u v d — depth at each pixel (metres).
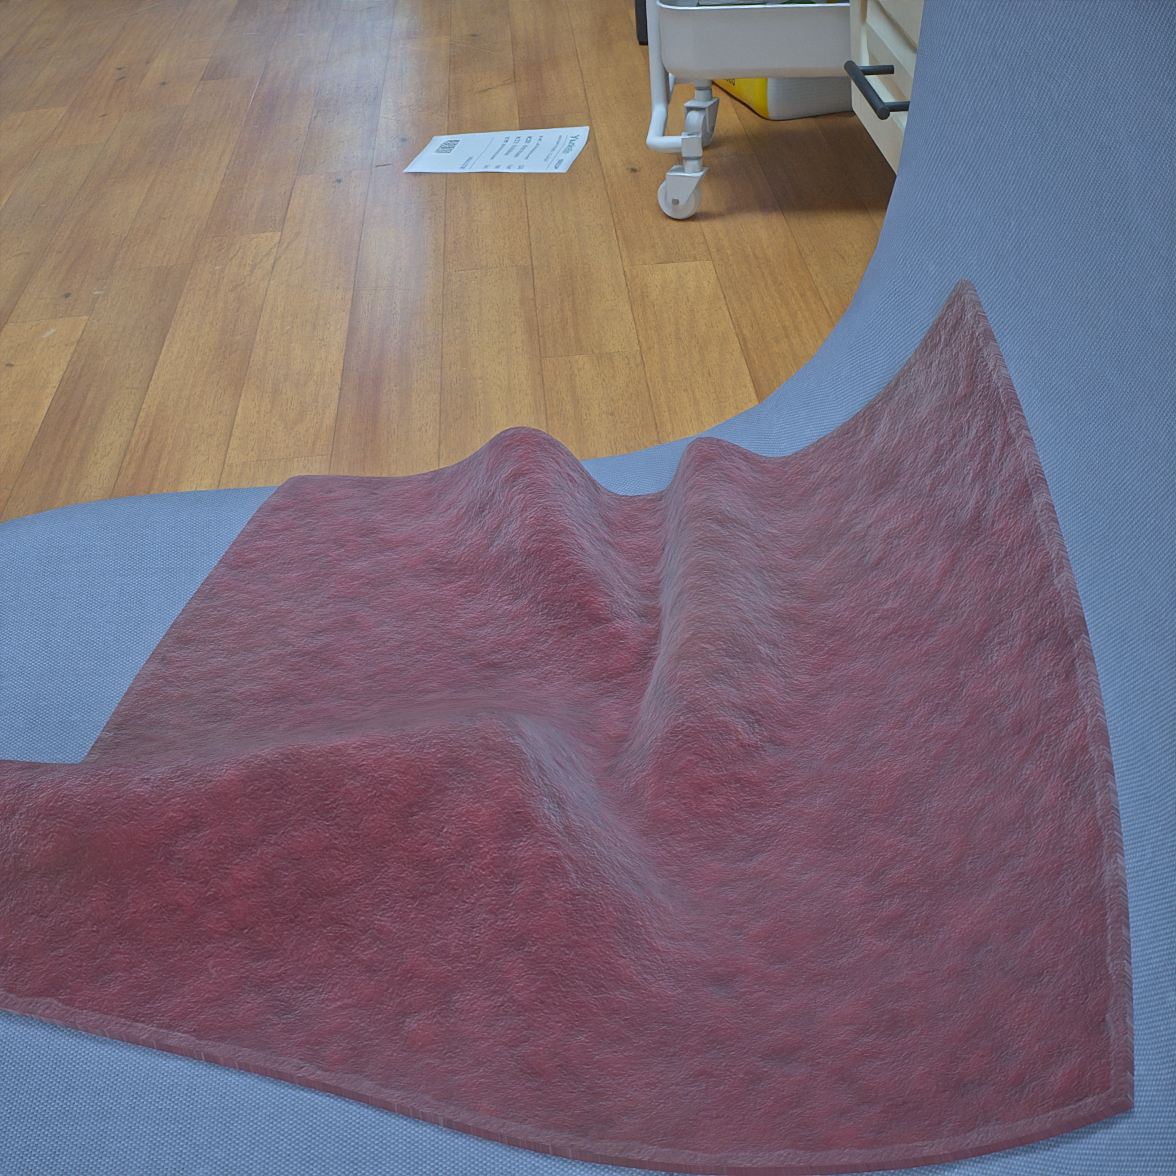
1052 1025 0.390
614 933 0.446
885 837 0.467
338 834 0.463
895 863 0.458
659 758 0.503
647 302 2.074
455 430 1.827
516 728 0.482
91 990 0.446
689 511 0.590
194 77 3.065
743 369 1.905
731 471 0.609
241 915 0.456
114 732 0.545
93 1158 0.405
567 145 2.581
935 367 0.577
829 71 2.179
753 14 2.155
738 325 2.003
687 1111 0.406
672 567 0.581
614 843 0.475
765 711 0.519
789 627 0.550
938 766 0.478
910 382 0.588
